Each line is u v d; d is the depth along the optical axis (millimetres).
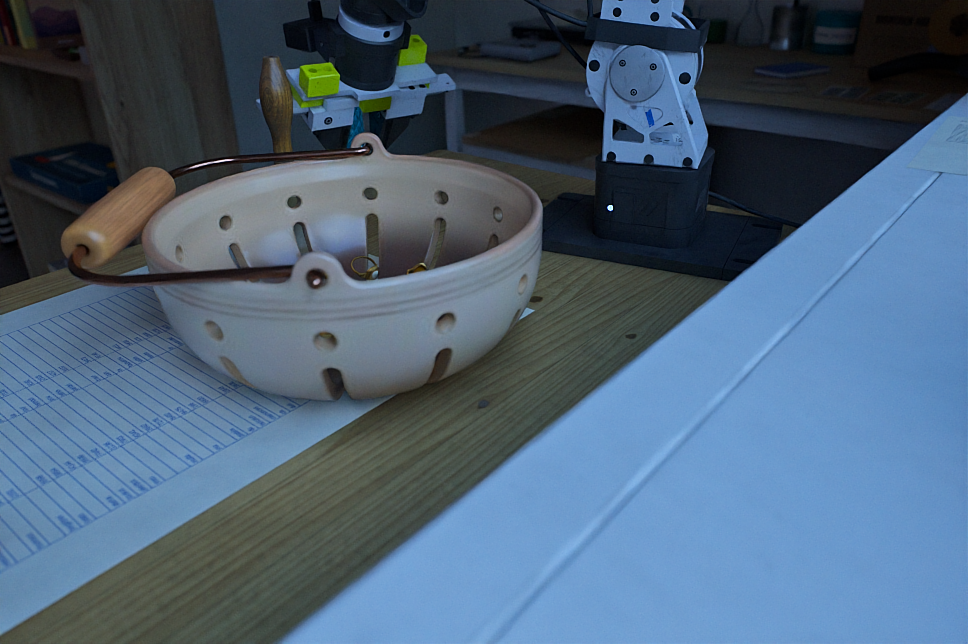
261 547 342
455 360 414
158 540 347
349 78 691
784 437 243
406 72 733
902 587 188
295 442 411
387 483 380
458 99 1965
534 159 1854
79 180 1934
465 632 178
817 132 1419
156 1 1602
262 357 384
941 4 1365
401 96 734
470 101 2707
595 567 196
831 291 337
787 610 182
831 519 209
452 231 566
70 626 305
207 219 509
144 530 353
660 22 549
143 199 459
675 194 595
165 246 451
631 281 587
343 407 440
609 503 217
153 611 311
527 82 1797
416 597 188
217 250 519
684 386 271
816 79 1518
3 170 2166
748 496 218
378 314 371
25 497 375
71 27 1953
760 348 294
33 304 571
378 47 664
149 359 494
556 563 198
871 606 183
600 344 501
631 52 563
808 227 407
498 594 188
